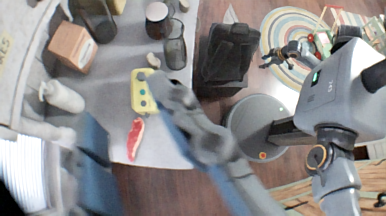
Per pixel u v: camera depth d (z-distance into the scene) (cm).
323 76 52.2
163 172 87.1
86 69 38.3
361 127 33.5
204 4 188.5
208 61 91.6
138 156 34.2
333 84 44.2
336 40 60.5
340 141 33.4
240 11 202.6
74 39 32.5
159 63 51.3
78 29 34.5
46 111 23.5
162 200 73.2
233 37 79.9
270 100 128.5
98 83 39.6
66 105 24.7
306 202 70.2
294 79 177.4
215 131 5.4
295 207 66.4
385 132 34.2
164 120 5.9
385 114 37.6
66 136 15.7
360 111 35.4
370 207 44.2
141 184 74.0
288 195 87.0
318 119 43.2
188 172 94.8
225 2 201.7
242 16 199.5
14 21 6.7
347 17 286.0
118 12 53.4
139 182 74.2
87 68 38.9
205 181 95.1
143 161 34.0
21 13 8.0
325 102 43.3
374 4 375.1
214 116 128.6
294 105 160.4
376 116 36.1
